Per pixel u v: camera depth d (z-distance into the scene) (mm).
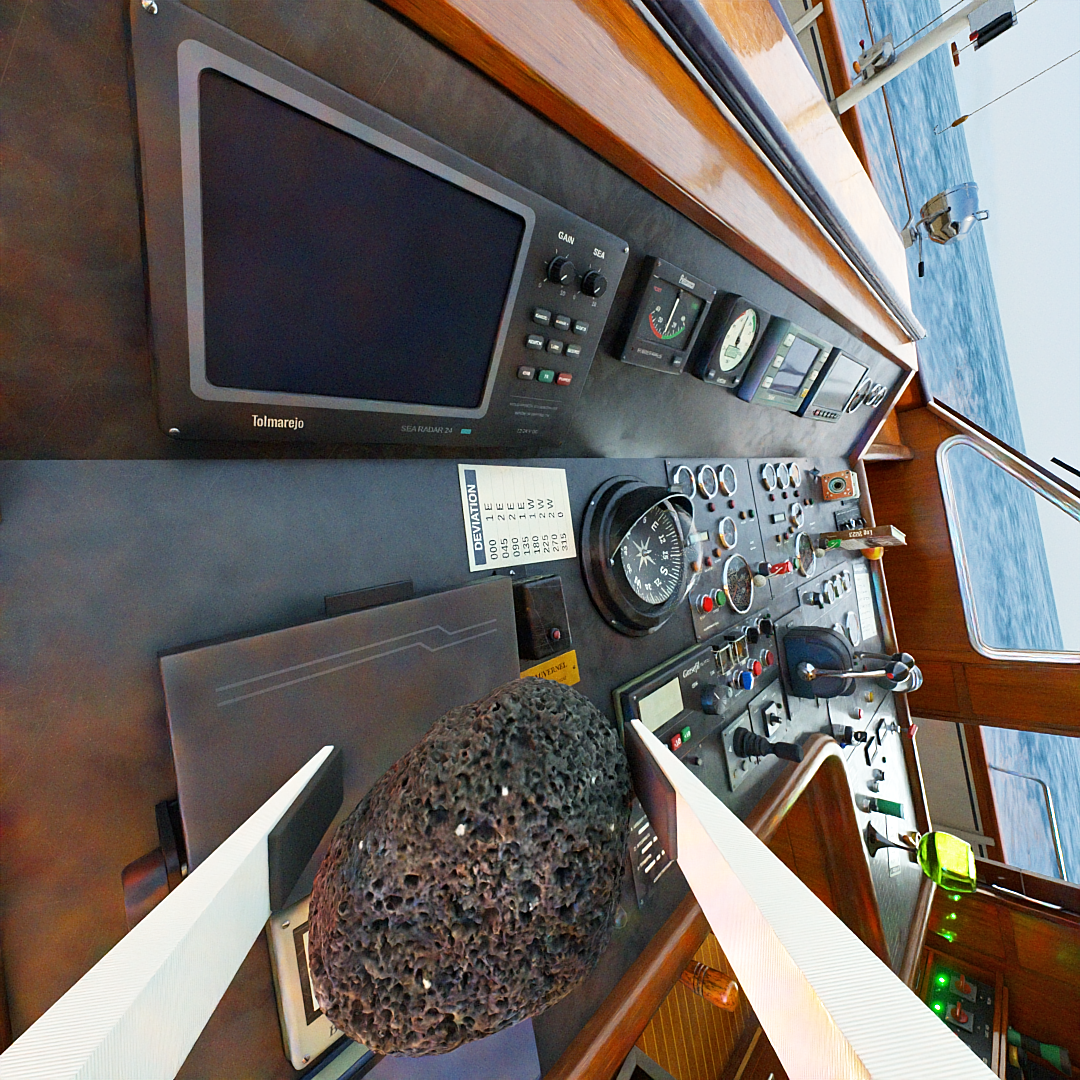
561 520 542
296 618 341
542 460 536
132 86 206
